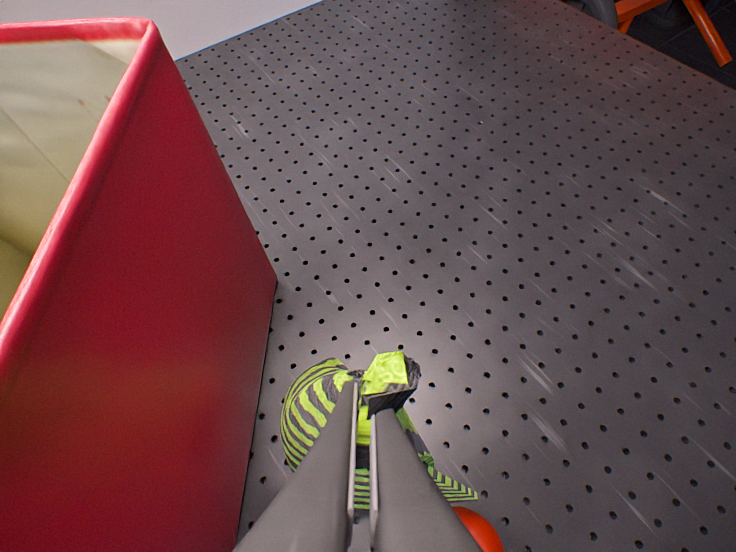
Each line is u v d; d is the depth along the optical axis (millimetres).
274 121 605
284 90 641
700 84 610
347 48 691
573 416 381
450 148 563
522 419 382
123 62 238
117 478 185
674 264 458
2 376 130
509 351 415
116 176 187
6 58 242
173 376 235
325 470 101
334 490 96
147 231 211
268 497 357
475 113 597
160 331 222
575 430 375
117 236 187
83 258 166
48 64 245
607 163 538
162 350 224
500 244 480
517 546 333
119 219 189
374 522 94
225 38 715
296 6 750
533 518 342
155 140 220
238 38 719
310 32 720
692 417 377
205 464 276
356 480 253
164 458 225
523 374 403
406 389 128
